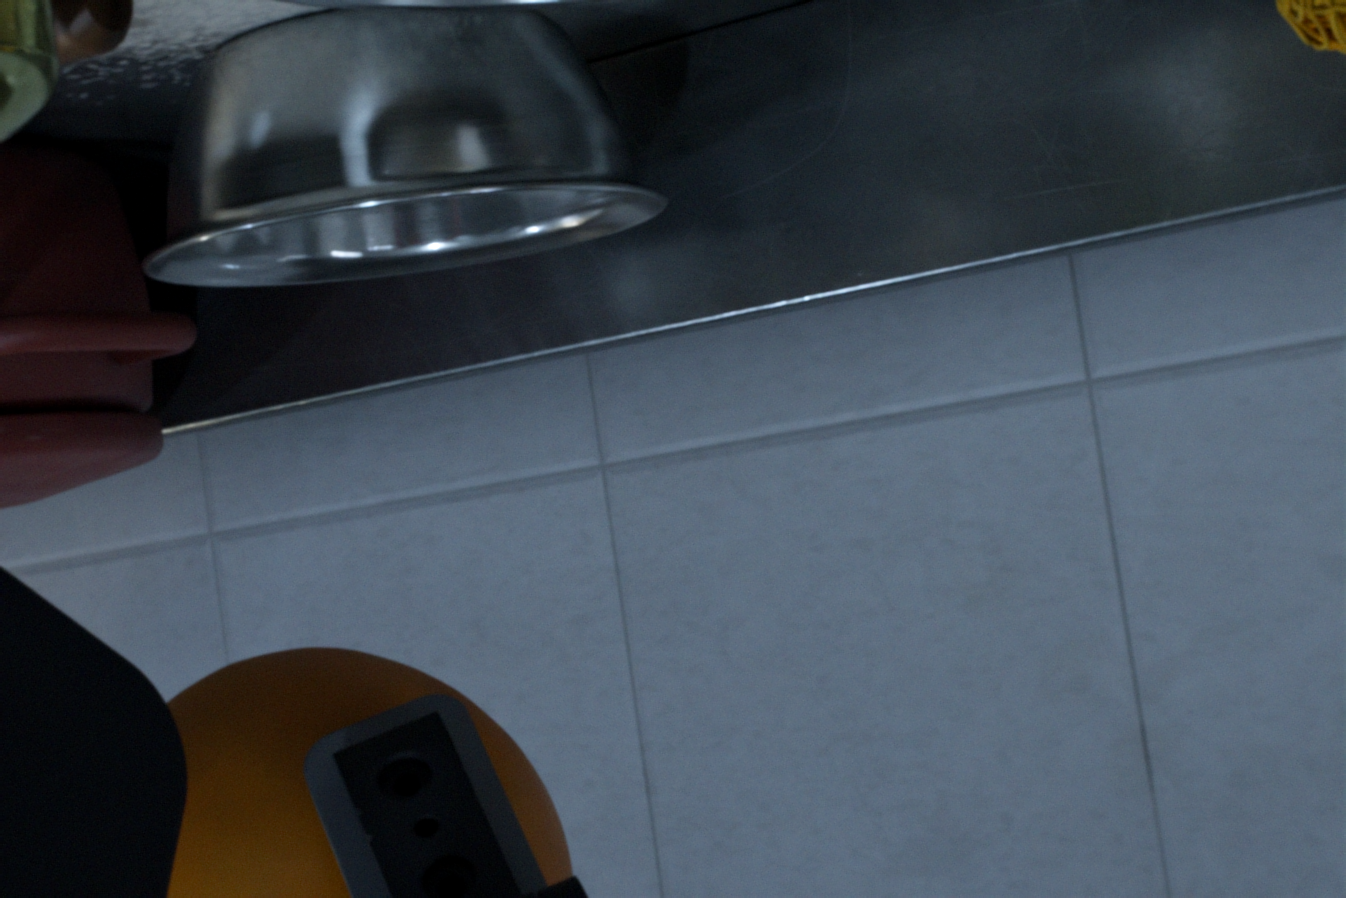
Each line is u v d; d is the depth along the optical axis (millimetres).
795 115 928
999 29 885
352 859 341
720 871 1001
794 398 977
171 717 129
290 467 1111
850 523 966
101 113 953
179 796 128
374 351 1035
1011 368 928
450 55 822
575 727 1036
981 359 935
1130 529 906
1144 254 900
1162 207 855
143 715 128
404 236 952
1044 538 924
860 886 969
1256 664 884
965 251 894
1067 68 872
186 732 365
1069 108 872
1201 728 895
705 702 1003
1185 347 893
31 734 121
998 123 886
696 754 1006
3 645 121
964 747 944
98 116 958
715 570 998
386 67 816
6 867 117
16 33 626
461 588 1064
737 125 941
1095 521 913
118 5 704
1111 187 865
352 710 366
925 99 900
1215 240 886
